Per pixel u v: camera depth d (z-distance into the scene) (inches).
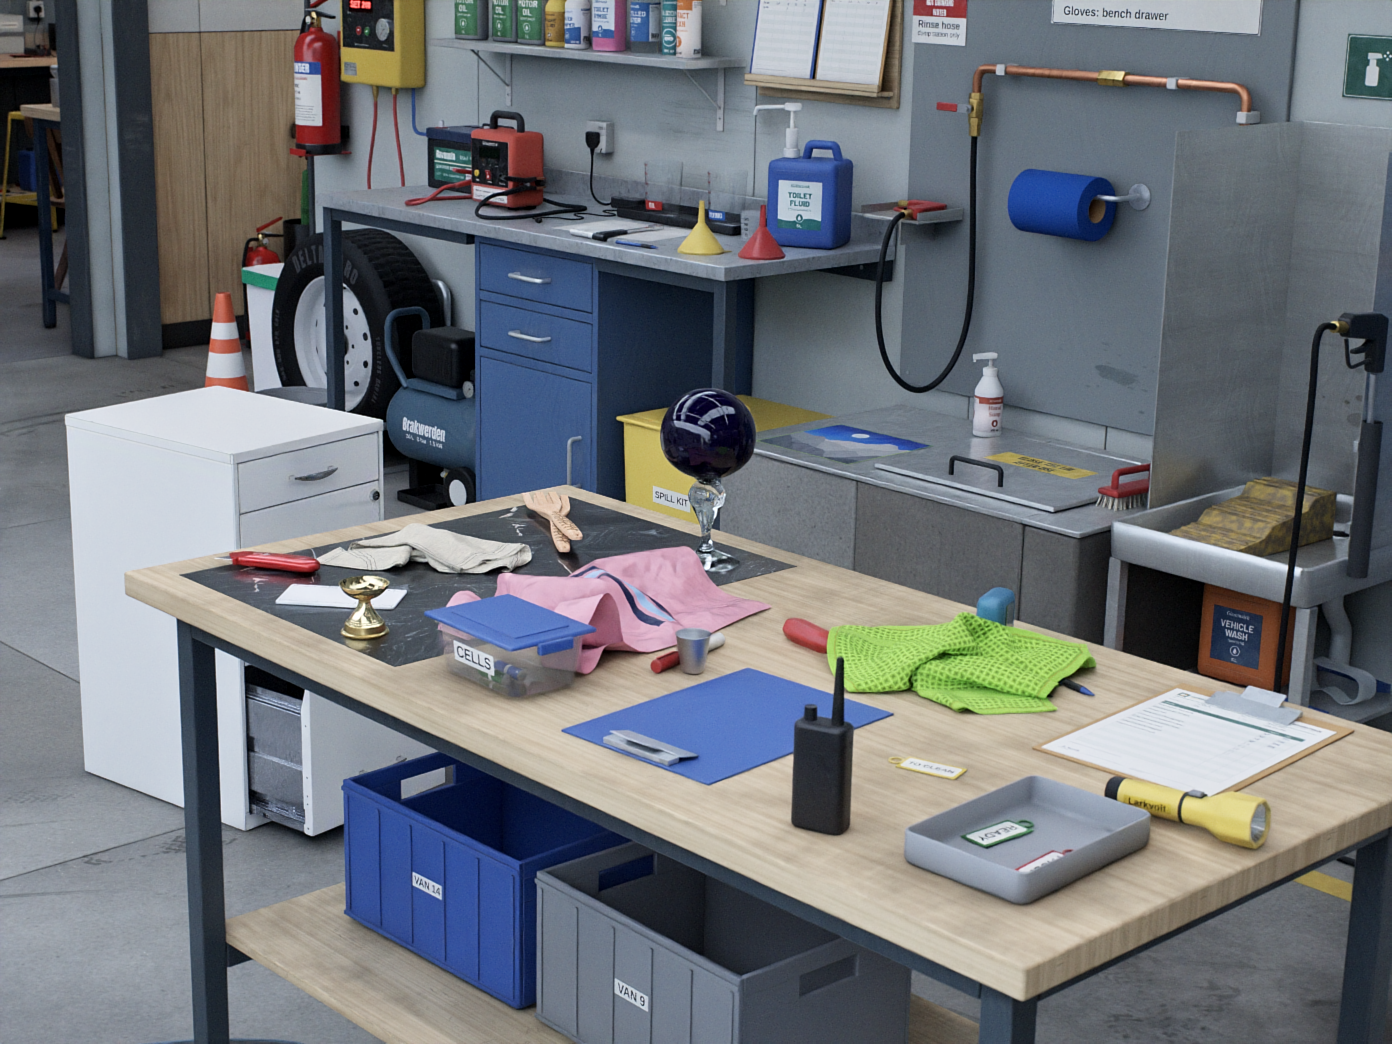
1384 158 182.07
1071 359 208.61
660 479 224.14
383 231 281.40
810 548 203.00
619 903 120.61
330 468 168.08
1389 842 99.47
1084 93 202.62
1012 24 207.31
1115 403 205.72
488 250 235.84
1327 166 185.98
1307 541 183.41
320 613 116.45
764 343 239.23
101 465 170.10
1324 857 91.68
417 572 123.97
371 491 172.32
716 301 209.97
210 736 125.10
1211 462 188.16
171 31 339.32
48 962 146.89
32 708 193.02
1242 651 185.29
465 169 246.88
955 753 98.75
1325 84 185.41
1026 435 213.50
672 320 231.53
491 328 237.65
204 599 118.52
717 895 124.02
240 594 119.39
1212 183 180.01
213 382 279.97
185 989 143.60
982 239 214.10
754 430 124.22
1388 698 184.11
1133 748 99.31
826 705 104.09
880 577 197.12
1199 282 181.61
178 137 343.78
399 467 278.02
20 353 344.22
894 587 123.06
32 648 208.51
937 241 218.28
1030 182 201.74
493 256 235.38
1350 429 188.42
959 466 198.55
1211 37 191.94
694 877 123.96
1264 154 184.14
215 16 343.82
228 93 348.07
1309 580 167.48
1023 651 110.43
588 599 109.21
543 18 249.67
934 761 97.77
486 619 106.03
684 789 94.09
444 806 133.78
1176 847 89.18
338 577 122.76
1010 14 207.29
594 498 140.49
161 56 339.05
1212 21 191.52
